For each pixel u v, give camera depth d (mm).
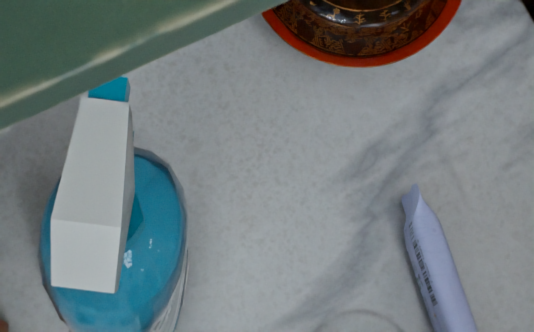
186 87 783
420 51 790
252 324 754
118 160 513
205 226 765
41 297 755
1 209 765
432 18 738
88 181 510
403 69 787
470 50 791
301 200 770
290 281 760
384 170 774
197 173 772
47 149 773
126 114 517
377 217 768
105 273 517
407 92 784
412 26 731
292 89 784
